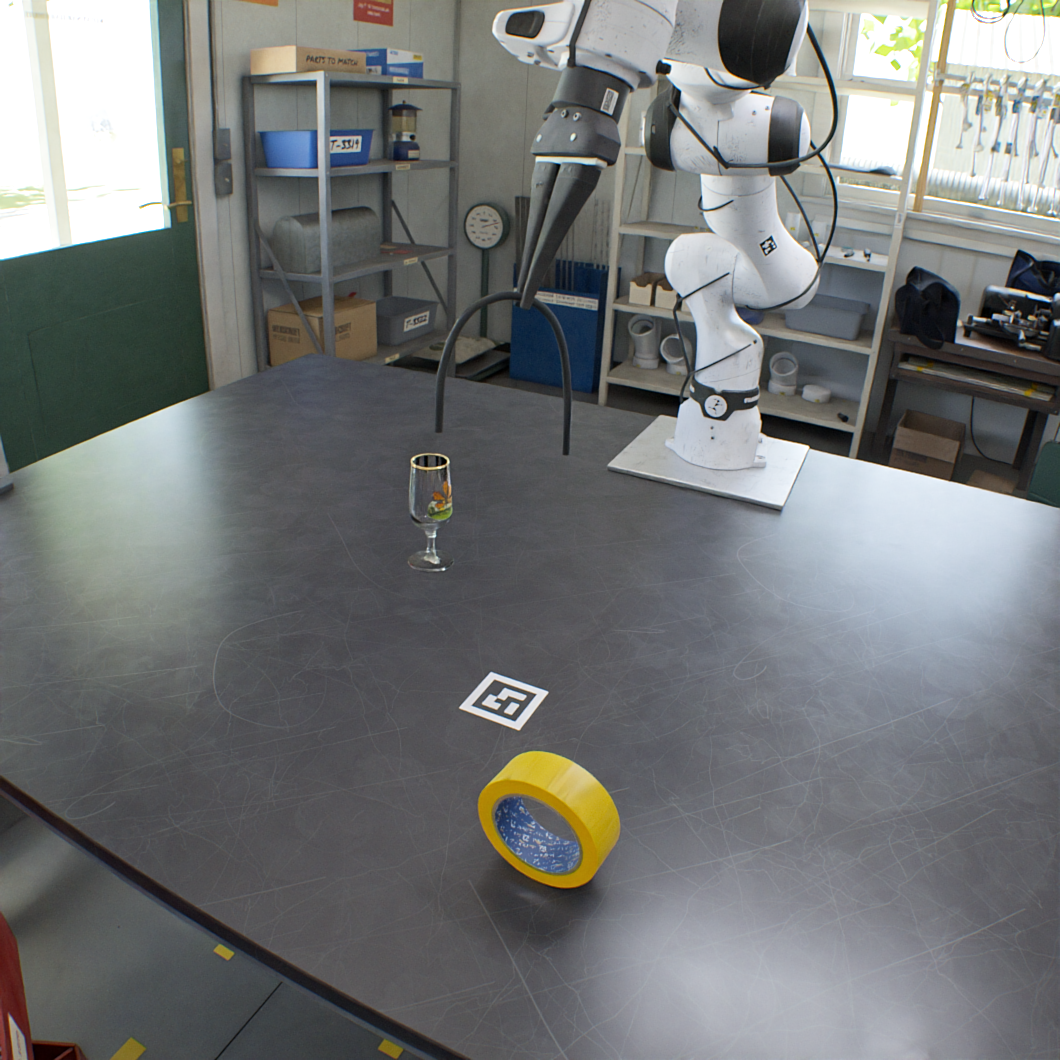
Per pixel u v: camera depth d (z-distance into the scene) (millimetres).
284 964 557
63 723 760
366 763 750
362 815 692
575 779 602
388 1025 526
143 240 2572
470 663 897
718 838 685
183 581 1014
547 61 608
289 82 2745
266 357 3243
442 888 627
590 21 537
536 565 1095
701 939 591
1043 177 2759
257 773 727
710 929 600
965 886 632
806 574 1104
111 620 926
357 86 3147
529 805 714
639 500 1290
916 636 976
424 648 917
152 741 751
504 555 1115
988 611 1034
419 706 828
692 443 1406
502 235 4122
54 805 664
